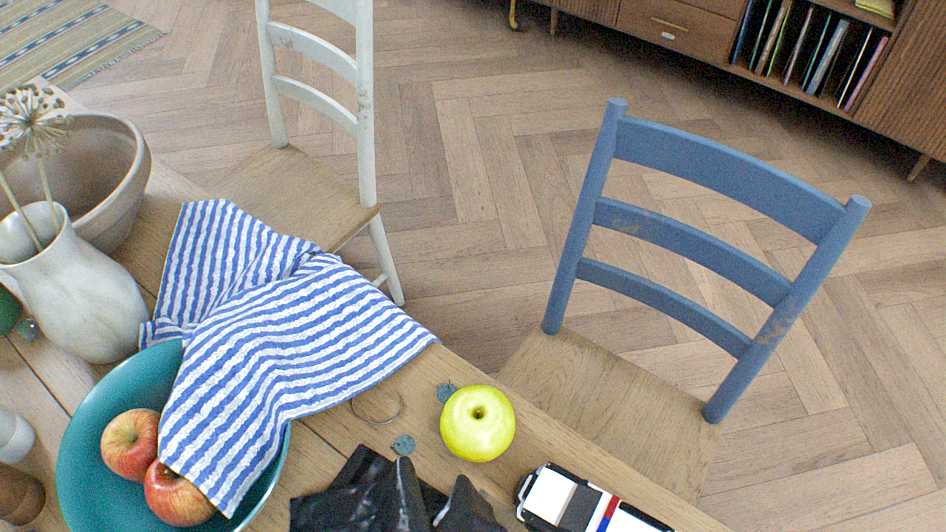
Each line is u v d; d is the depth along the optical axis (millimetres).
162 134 2133
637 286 907
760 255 1776
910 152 2129
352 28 2627
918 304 1659
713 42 2075
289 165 1349
